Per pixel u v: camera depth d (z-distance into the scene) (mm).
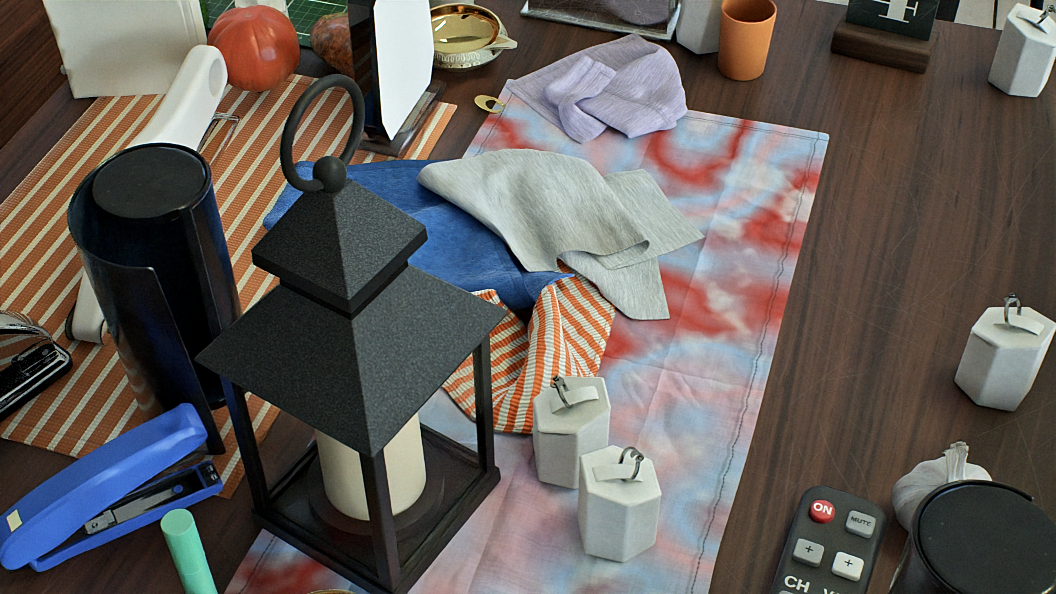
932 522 552
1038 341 767
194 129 934
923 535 548
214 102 962
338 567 720
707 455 784
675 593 716
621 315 867
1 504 763
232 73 981
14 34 1113
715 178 966
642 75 1039
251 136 1003
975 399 810
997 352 775
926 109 1025
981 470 724
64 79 1177
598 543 722
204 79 939
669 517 752
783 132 1004
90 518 716
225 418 805
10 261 905
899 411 808
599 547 724
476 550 737
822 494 741
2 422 803
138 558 736
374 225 594
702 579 723
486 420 721
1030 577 533
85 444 791
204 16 1070
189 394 740
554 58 1077
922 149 990
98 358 841
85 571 730
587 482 693
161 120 903
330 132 1006
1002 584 531
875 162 979
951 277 892
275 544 740
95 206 726
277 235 596
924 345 847
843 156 985
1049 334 770
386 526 663
